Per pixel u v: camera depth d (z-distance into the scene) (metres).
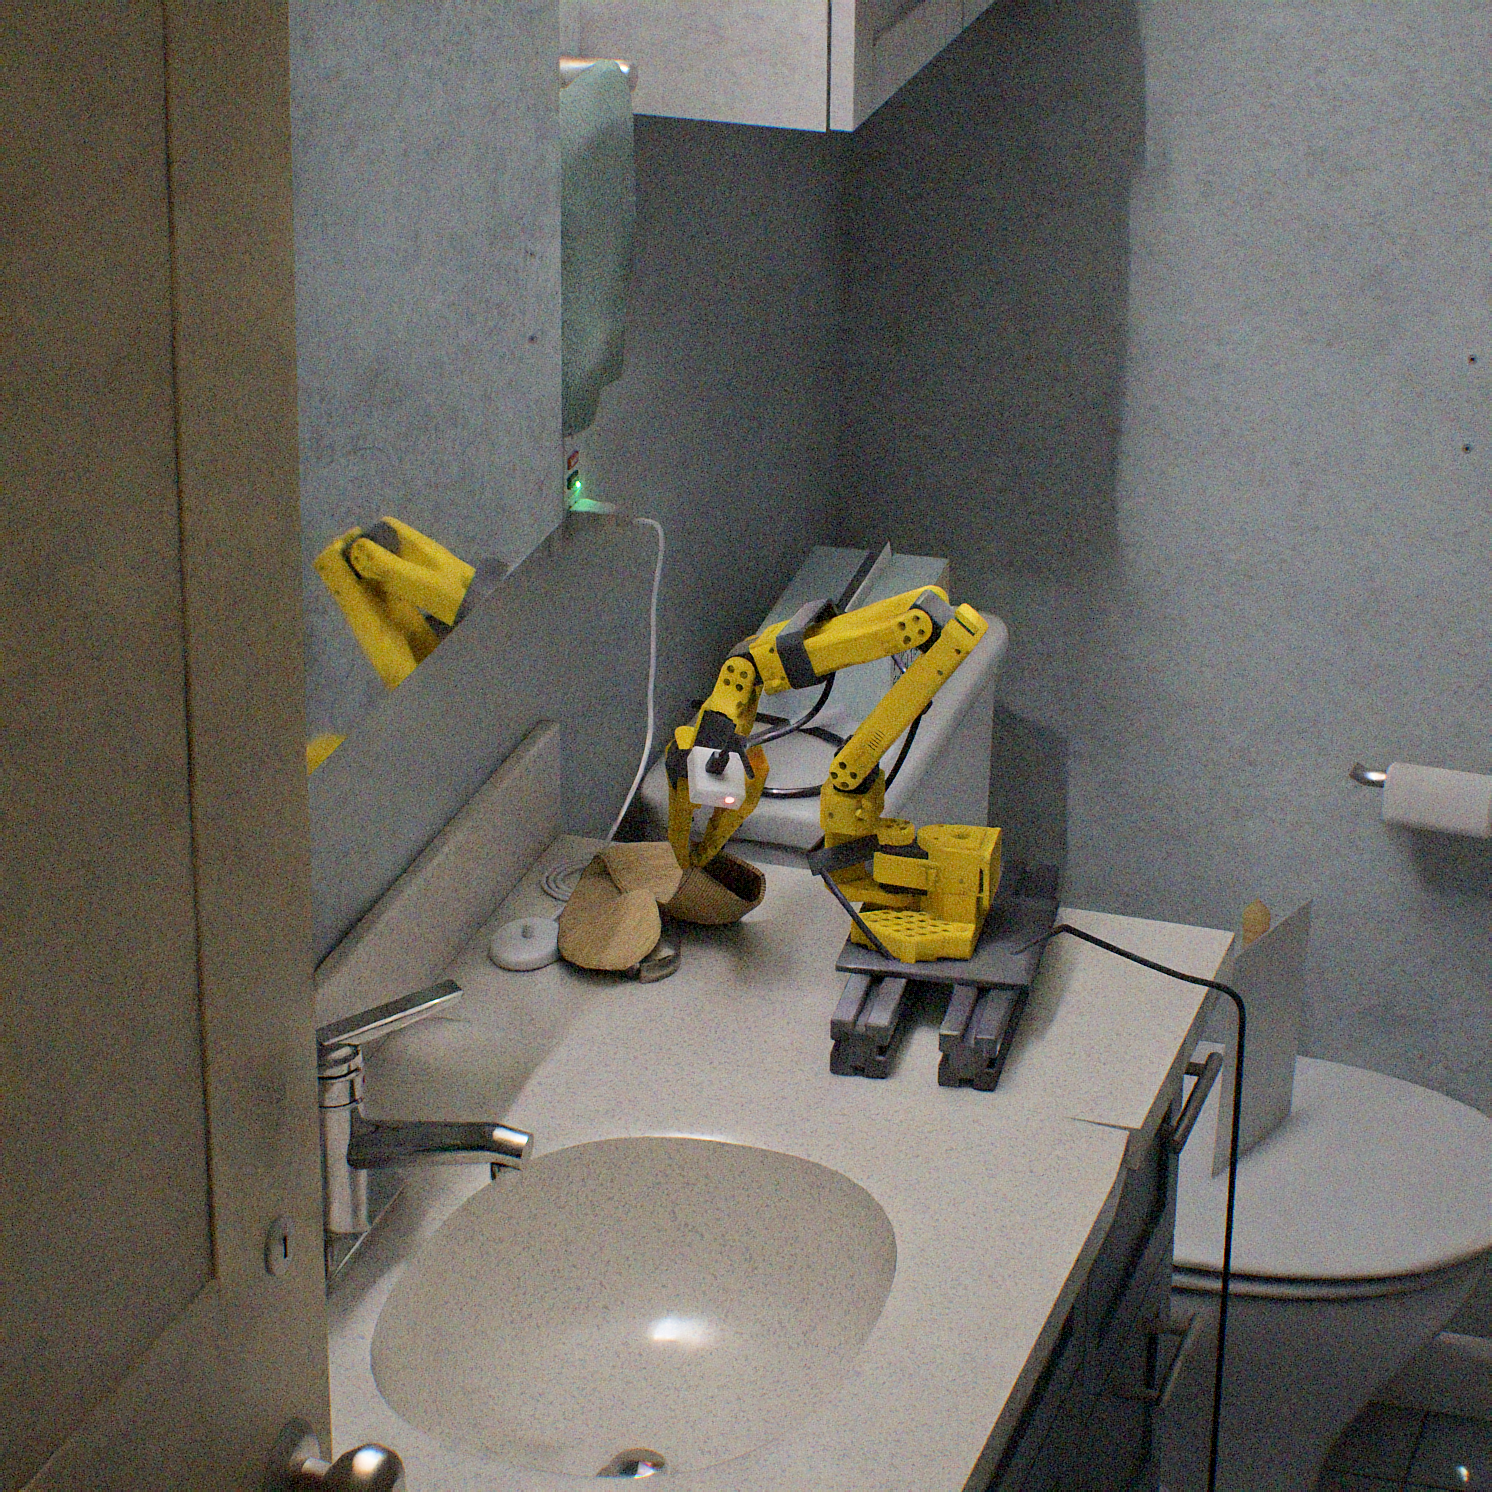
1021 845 4.127
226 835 2.197
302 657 2.257
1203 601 3.982
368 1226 2.772
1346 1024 4.091
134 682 2.073
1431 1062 4.078
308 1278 2.375
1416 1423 4.184
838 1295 2.887
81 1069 2.074
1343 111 3.774
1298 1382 3.623
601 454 3.380
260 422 2.168
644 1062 3.007
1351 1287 3.551
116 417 2.016
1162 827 4.076
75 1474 2.116
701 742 3.051
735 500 3.741
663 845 3.263
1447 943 4.029
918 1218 2.815
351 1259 2.743
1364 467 3.887
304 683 2.264
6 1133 2.007
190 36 2.031
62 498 1.976
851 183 3.939
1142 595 3.998
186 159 2.039
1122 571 3.995
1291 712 3.994
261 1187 2.298
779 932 3.192
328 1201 2.749
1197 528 3.958
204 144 2.063
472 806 3.163
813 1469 2.546
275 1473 2.354
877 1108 2.950
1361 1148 3.701
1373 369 3.852
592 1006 3.082
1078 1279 2.787
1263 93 3.791
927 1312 2.709
